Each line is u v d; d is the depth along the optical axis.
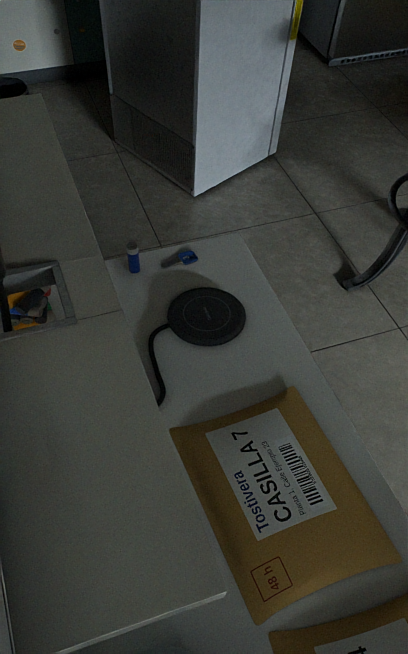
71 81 2.646
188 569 0.277
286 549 0.522
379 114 2.551
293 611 0.501
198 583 0.273
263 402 0.624
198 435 0.597
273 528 0.533
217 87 1.822
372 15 2.578
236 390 0.638
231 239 0.785
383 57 2.831
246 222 2.092
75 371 0.344
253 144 2.182
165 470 0.307
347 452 0.596
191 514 0.293
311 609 0.503
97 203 2.132
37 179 0.453
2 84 1.833
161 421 0.325
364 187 2.234
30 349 0.353
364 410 1.624
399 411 1.625
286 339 0.683
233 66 1.807
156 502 0.296
